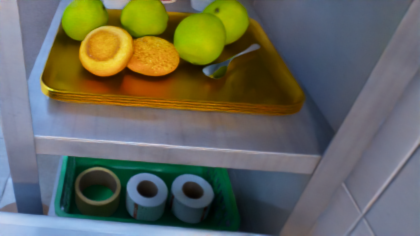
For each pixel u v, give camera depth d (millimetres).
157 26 513
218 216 716
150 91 445
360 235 380
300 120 425
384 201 350
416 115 319
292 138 400
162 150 395
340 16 437
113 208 703
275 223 573
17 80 351
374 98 327
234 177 775
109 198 687
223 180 674
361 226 379
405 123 330
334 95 440
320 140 398
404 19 281
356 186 391
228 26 492
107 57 448
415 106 320
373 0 382
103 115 428
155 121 421
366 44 389
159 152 397
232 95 440
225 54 519
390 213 342
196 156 396
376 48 373
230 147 388
